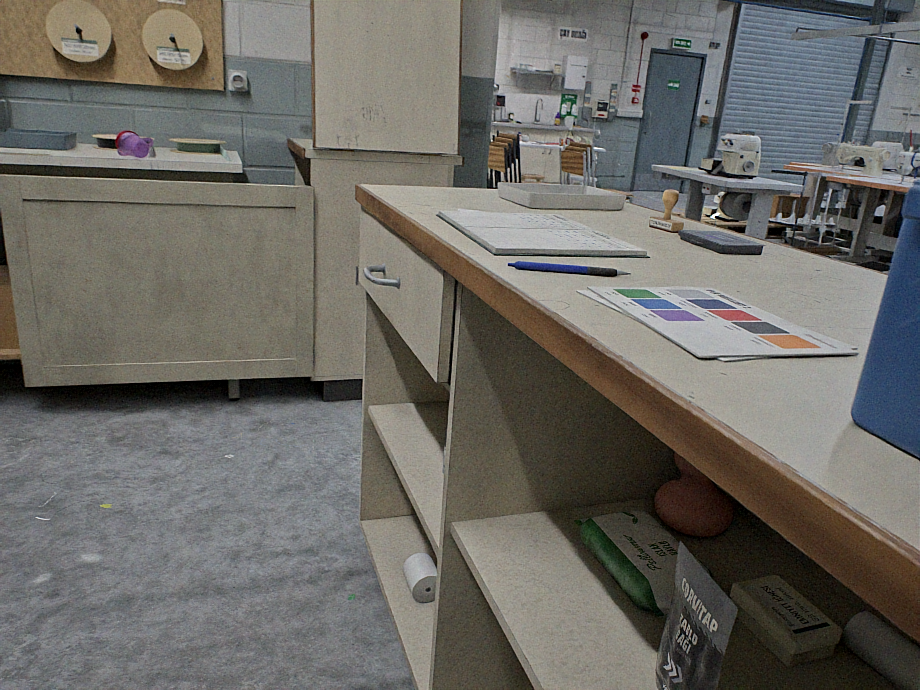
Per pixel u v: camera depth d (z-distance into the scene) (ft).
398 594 4.892
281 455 7.374
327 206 7.930
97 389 8.609
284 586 5.423
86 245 7.308
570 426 3.526
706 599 2.314
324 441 7.741
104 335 7.653
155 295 7.663
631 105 35.018
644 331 1.983
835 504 1.131
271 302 8.042
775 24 35.944
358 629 5.041
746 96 36.684
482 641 3.819
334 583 5.498
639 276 2.671
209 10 8.432
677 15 34.213
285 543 5.941
